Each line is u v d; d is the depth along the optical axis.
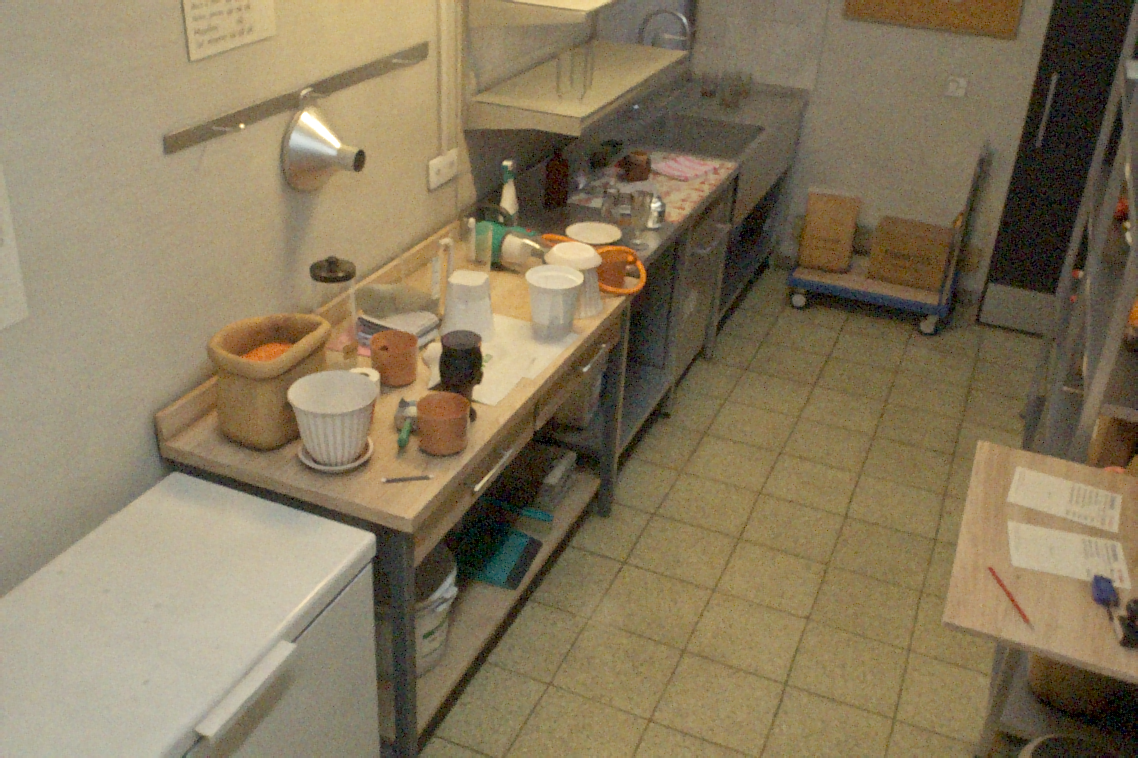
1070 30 4.638
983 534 2.159
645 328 4.327
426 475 2.410
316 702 2.215
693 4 5.396
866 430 4.410
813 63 5.340
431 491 2.369
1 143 1.934
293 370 2.438
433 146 3.375
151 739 1.782
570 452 3.671
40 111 1.997
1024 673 3.065
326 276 2.625
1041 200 4.975
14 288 2.032
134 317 2.347
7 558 2.170
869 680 3.183
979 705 3.117
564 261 3.098
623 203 3.844
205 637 1.993
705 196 4.064
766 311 5.354
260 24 2.501
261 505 2.348
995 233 5.349
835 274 5.360
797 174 5.608
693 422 4.399
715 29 5.456
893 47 5.172
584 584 3.491
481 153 3.673
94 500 2.363
